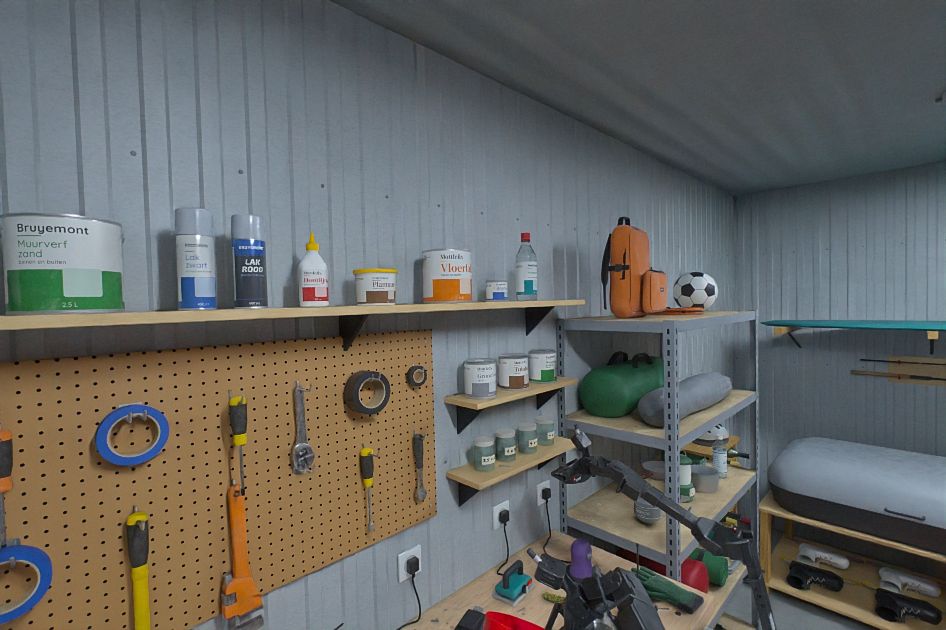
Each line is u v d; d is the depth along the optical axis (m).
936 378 2.848
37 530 0.786
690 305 2.330
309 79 1.152
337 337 1.185
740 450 3.711
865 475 2.466
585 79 1.656
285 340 1.089
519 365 1.546
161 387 0.913
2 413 0.756
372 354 1.260
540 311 1.718
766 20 1.325
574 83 1.684
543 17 1.285
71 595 0.818
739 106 1.927
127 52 0.890
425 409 1.394
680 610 1.392
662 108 1.928
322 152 1.178
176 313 0.782
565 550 1.739
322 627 1.176
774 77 1.676
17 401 0.768
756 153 2.578
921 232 2.910
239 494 0.973
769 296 3.523
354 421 1.221
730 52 1.495
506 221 1.685
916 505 2.277
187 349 0.945
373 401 1.234
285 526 1.091
